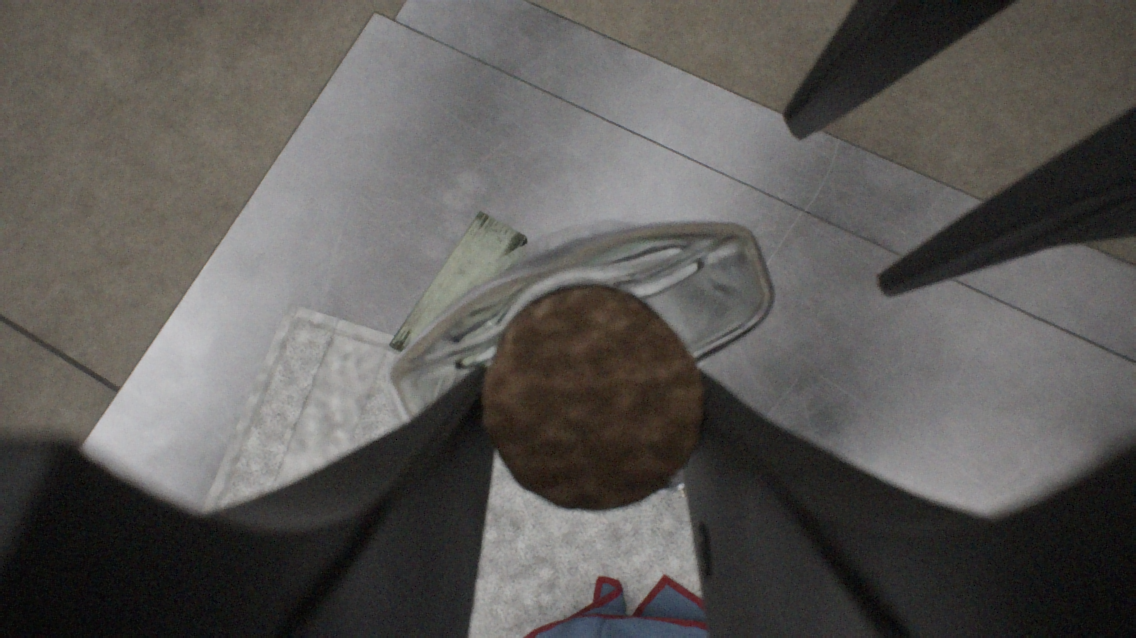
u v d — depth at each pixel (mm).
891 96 1453
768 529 84
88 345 1496
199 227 1532
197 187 1553
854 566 62
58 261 1544
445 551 104
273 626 54
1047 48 1444
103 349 1491
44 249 1554
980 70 1447
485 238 502
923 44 146
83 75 1641
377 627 75
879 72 148
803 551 72
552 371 114
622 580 475
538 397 115
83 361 1489
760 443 96
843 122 1450
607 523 484
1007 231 120
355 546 70
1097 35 1441
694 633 456
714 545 115
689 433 116
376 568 73
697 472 126
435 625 100
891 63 147
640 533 480
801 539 72
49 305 1524
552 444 116
